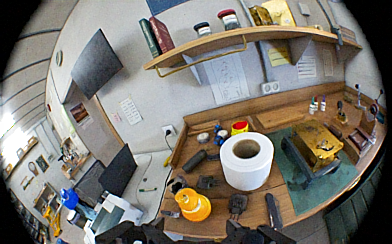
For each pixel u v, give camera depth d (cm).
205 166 41.5
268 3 19.8
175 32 46.6
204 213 20.8
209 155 43.8
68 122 108.4
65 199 22.6
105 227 23.5
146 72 61.1
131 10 37.7
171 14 40.4
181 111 71.9
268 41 40.0
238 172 23.3
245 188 26.0
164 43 33.9
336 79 30.4
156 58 33.5
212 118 68.1
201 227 21.6
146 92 68.3
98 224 26.5
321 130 17.9
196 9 37.6
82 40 46.4
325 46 23.3
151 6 36.9
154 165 78.4
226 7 34.3
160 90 66.4
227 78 56.5
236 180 25.8
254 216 19.0
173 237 45.3
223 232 18.5
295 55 35.9
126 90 69.3
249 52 46.4
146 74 61.8
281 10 17.8
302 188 17.2
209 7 35.9
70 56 54.1
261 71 50.3
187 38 48.0
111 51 43.7
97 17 36.4
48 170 129.1
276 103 55.2
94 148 143.9
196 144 56.3
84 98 135.3
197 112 70.5
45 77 64.4
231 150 29.4
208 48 40.1
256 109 60.0
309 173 15.5
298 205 14.4
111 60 47.7
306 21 21.0
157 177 66.2
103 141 165.8
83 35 43.7
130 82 65.8
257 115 54.7
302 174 20.3
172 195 34.2
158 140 88.5
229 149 30.1
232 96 61.1
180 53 33.6
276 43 39.0
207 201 24.1
